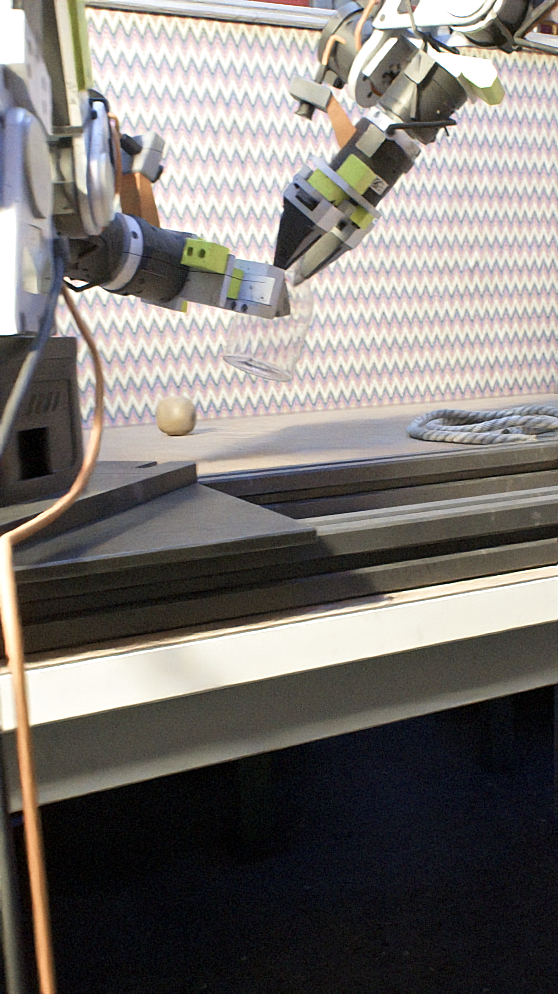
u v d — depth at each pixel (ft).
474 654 1.311
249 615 1.170
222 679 1.119
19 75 1.260
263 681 1.179
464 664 1.306
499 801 5.761
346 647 1.184
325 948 4.444
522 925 4.551
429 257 4.623
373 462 1.832
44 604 1.076
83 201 1.863
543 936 4.461
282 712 1.196
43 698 1.032
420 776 6.133
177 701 1.134
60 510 1.046
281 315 2.486
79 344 3.978
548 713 7.049
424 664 1.278
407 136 2.560
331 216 2.544
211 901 4.860
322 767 6.325
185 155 4.057
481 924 4.572
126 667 1.067
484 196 4.706
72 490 1.103
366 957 4.367
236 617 1.162
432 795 5.873
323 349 4.452
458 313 4.735
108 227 2.194
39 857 0.842
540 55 4.731
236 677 1.126
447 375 4.758
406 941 4.469
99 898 4.933
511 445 2.028
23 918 4.789
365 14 2.533
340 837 5.427
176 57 3.985
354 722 1.244
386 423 3.734
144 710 1.118
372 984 4.183
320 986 4.185
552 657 1.371
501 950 4.374
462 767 6.234
